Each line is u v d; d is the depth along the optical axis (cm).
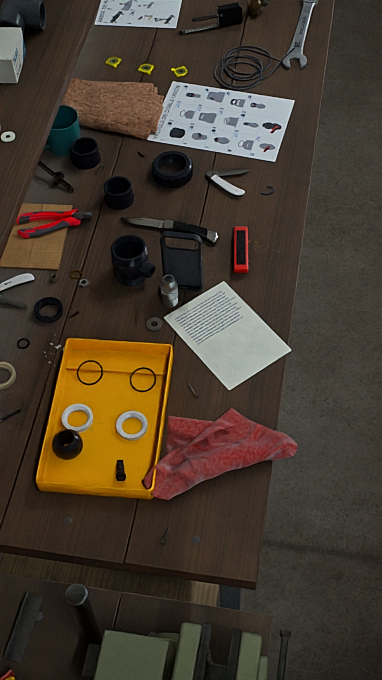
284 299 180.2
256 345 173.8
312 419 261.6
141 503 155.1
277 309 178.8
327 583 233.0
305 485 249.4
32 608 139.5
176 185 198.8
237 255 184.0
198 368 171.1
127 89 216.4
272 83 219.2
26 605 139.8
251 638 121.3
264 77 219.7
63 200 198.1
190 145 207.1
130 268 178.7
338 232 303.8
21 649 135.9
